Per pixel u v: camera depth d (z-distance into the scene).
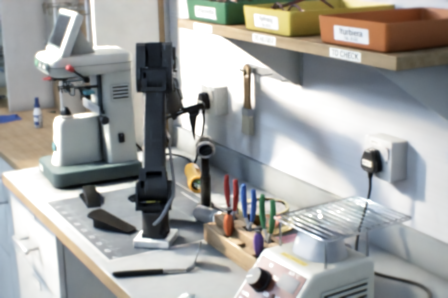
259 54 1.895
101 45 2.483
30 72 3.616
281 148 2.092
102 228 1.904
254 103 2.182
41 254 2.197
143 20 2.533
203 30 1.797
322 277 1.308
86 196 2.095
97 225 1.909
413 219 1.674
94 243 1.822
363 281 1.358
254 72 2.149
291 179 2.040
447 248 1.573
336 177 1.895
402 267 1.655
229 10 1.719
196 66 2.457
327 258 1.344
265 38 1.572
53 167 2.254
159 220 1.770
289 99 2.026
